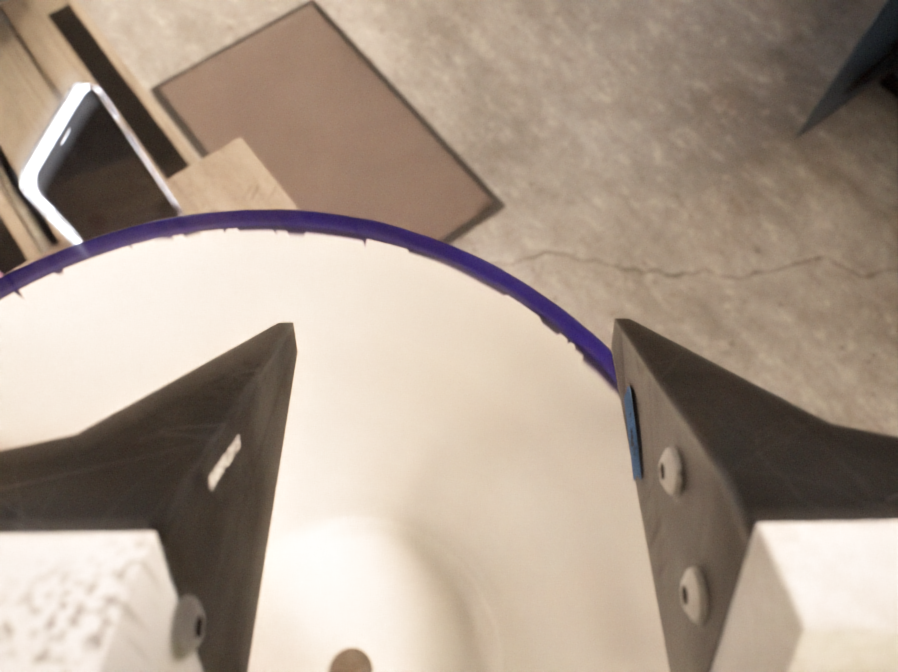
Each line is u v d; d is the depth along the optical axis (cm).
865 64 155.5
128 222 47.8
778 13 181.1
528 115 170.4
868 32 140.1
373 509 42.7
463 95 172.9
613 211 160.3
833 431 8.7
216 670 8.5
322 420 33.8
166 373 28.4
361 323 27.1
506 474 30.5
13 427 25.7
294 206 55.0
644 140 167.3
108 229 46.0
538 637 34.2
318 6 183.4
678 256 155.9
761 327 149.4
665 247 156.7
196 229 23.6
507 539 34.4
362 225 23.5
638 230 158.4
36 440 26.7
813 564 6.5
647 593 23.3
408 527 43.6
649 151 166.1
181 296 25.7
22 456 8.3
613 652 26.0
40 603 6.2
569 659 30.3
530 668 35.6
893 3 136.4
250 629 9.9
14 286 22.8
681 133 167.9
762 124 168.5
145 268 24.3
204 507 8.1
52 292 23.6
